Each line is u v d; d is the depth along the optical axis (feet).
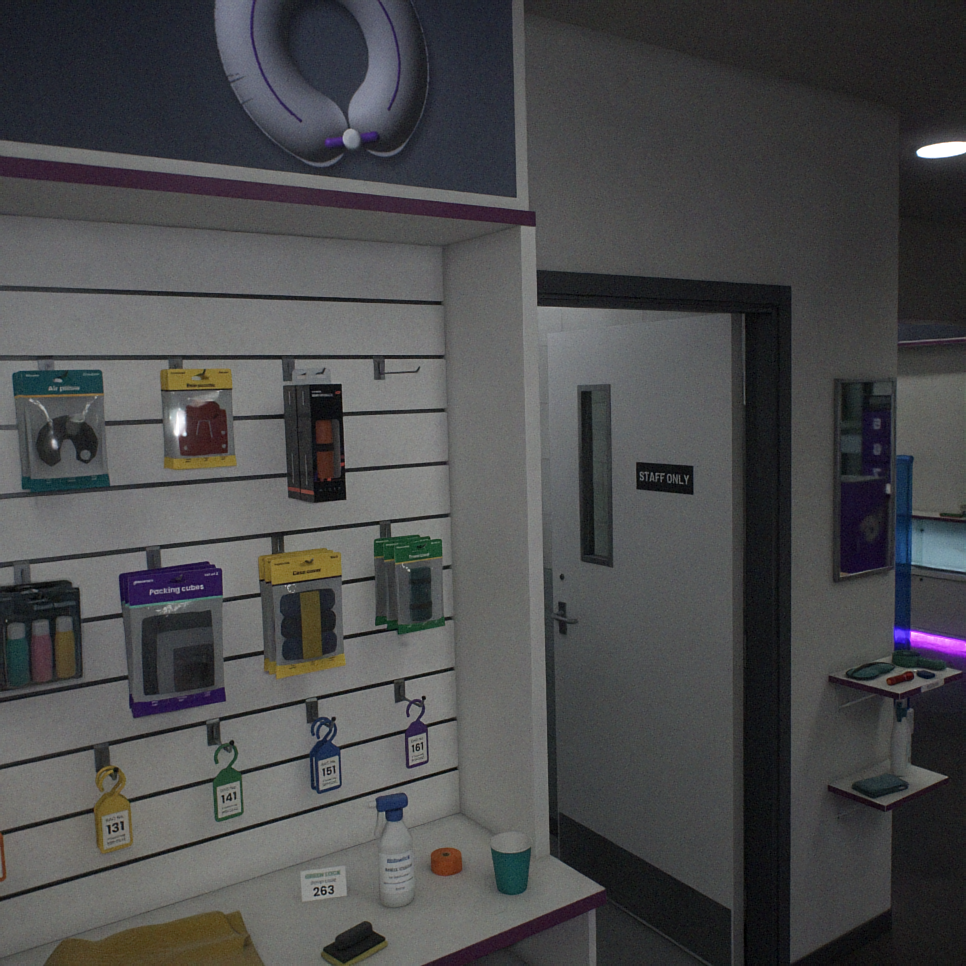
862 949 10.255
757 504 9.178
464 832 6.799
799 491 9.272
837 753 9.878
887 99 9.534
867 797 9.464
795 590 9.327
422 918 5.691
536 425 6.159
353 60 5.352
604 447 11.703
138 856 5.795
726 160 8.428
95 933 5.618
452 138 5.747
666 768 10.334
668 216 8.070
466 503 6.745
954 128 10.692
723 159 8.406
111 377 5.545
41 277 5.303
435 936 5.497
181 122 4.838
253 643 6.134
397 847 5.775
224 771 5.839
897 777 9.761
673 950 10.346
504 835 6.110
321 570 5.884
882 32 7.702
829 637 9.682
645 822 10.690
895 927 10.651
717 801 9.724
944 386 21.962
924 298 16.622
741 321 9.182
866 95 9.384
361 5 5.360
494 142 5.919
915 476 22.718
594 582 11.144
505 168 5.977
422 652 6.862
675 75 8.021
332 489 5.792
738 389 9.216
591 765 11.445
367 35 5.391
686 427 9.711
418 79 5.592
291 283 6.136
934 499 22.368
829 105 9.191
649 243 7.965
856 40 7.869
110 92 4.638
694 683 9.881
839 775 9.921
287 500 6.208
